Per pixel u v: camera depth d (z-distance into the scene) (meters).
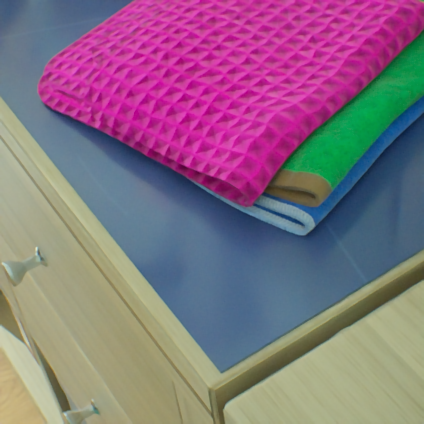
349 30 0.435
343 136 0.394
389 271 0.377
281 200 0.397
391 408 0.335
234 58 0.431
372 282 0.374
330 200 0.393
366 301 0.374
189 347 0.362
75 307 0.549
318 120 0.399
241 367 0.354
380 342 0.355
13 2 0.528
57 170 0.434
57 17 0.514
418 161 0.415
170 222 0.404
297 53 0.430
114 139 0.443
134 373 0.482
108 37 0.470
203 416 0.377
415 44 0.440
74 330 0.598
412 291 0.369
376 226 0.392
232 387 0.355
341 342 0.356
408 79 0.420
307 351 0.371
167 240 0.398
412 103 0.417
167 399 0.438
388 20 0.432
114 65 0.444
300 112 0.398
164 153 0.413
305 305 0.368
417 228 0.389
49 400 1.207
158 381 0.437
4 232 0.673
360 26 0.435
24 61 0.490
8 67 0.488
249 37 0.441
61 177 0.431
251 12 0.454
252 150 0.389
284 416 0.338
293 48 0.432
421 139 0.424
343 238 0.389
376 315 0.363
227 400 0.359
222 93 0.416
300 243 0.390
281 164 0.393
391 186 0.406
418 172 0.410
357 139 0.393
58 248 0.503
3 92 0.475
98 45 0.467
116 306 0.426
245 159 0.388
